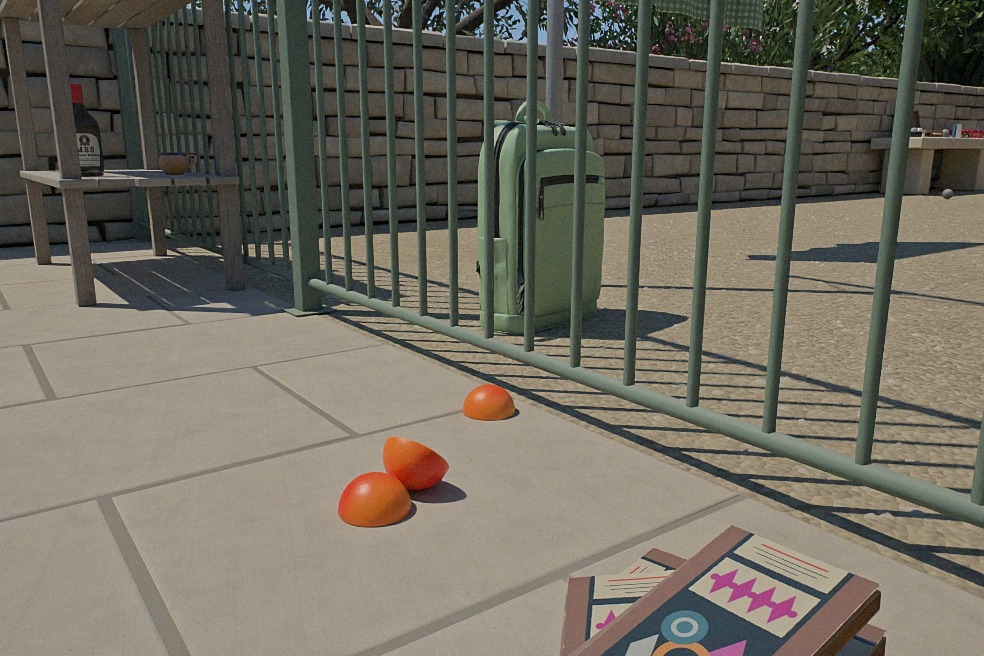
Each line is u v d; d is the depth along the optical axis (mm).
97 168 1918
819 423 1049
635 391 929
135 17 2320
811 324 1644
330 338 1521
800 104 712
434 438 989
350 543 726
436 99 3931
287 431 1016
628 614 480
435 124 3930
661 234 3401
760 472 890
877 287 673
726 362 1350
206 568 684
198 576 672
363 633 591
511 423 1042
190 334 1555
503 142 1494
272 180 3495
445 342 1492
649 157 4907
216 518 777
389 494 767
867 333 1563
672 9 2720
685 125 5057
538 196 1489
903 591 648
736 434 811
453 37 1158
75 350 1432
